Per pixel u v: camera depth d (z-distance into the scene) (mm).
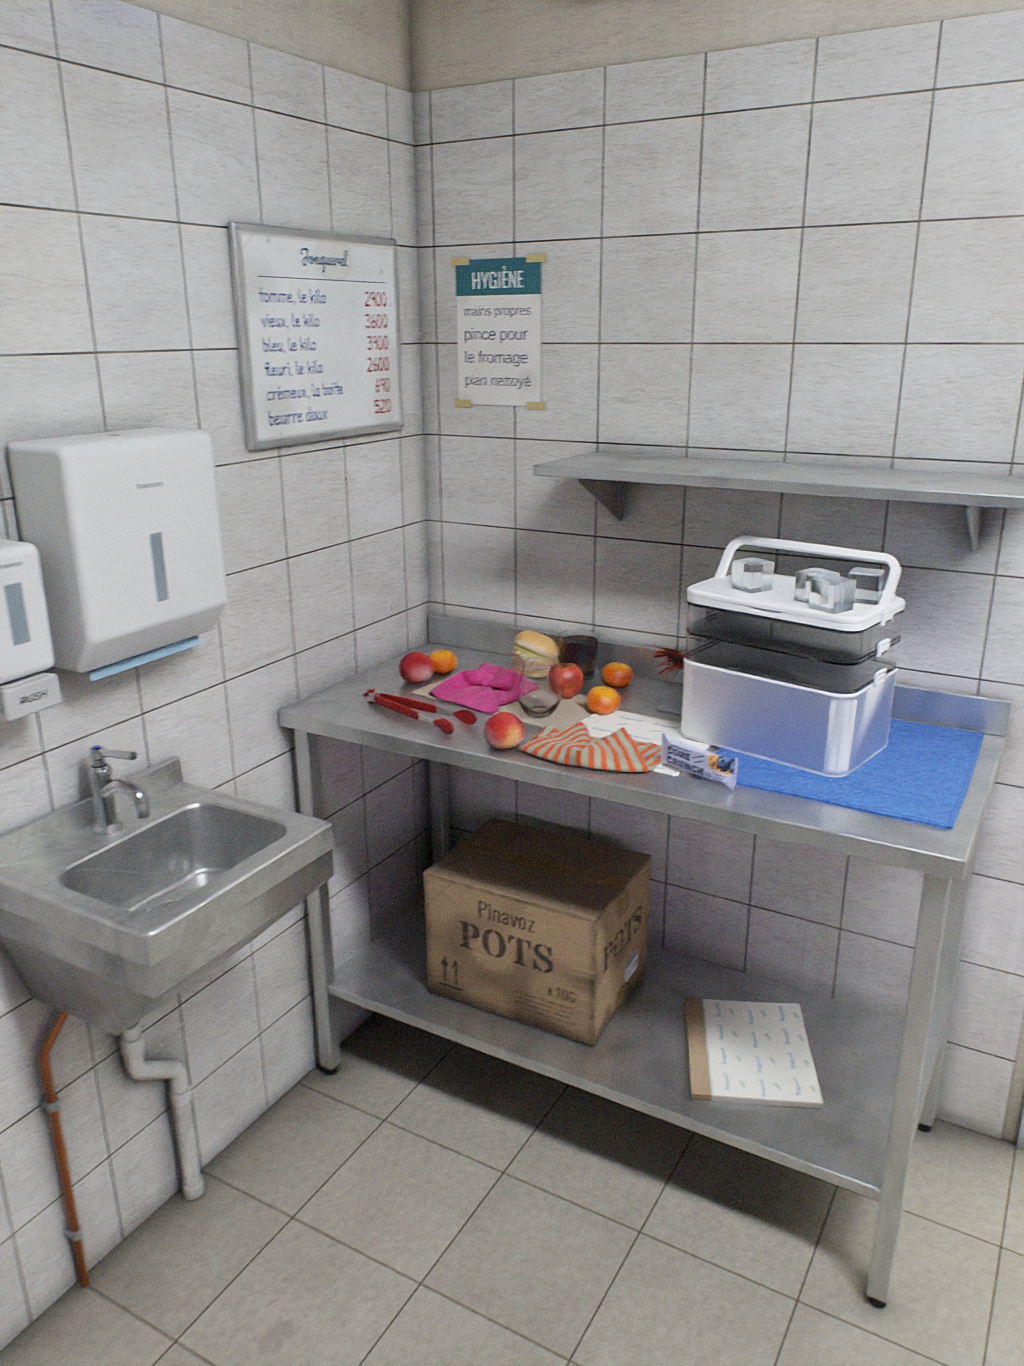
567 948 2072
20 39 1436
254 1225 2004
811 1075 2012
